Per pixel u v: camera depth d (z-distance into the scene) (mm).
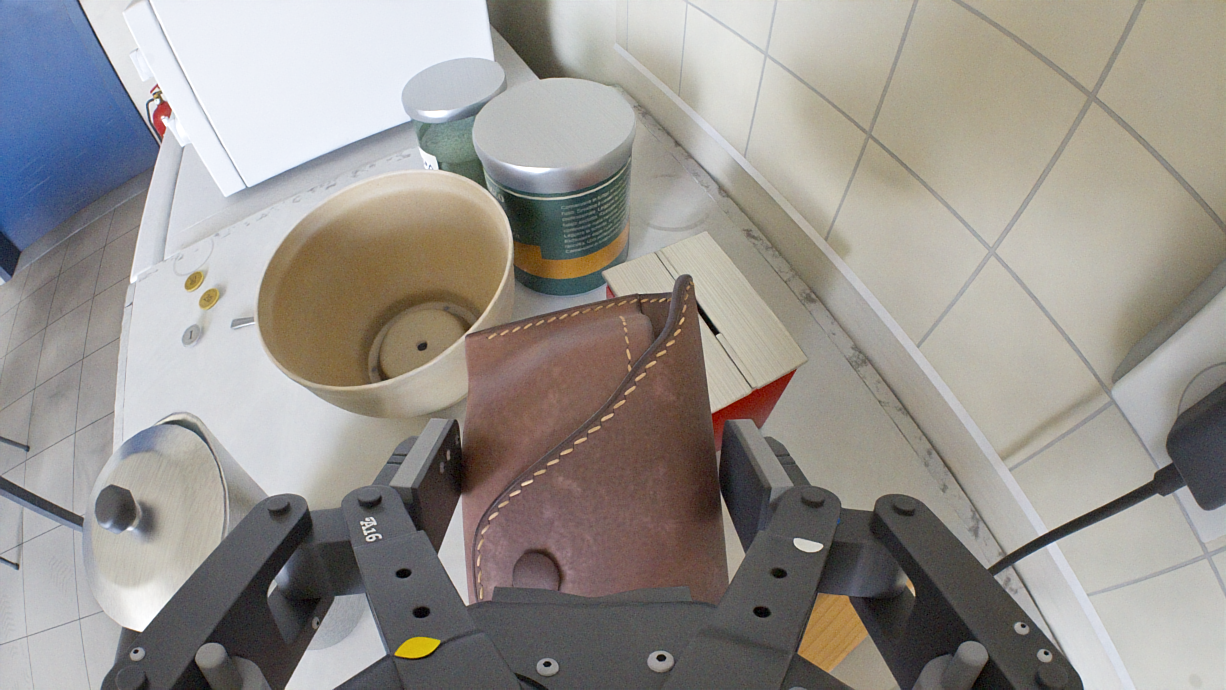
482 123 320
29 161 1508
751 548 77
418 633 59
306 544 86
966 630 60
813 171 339
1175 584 149
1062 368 207
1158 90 116
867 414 347
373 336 376
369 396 251
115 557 140
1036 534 254
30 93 1317
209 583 65
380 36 471
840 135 300
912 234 279
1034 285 210
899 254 295
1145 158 133
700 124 439
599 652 64
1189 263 127
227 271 428
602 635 67
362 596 271
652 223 447
